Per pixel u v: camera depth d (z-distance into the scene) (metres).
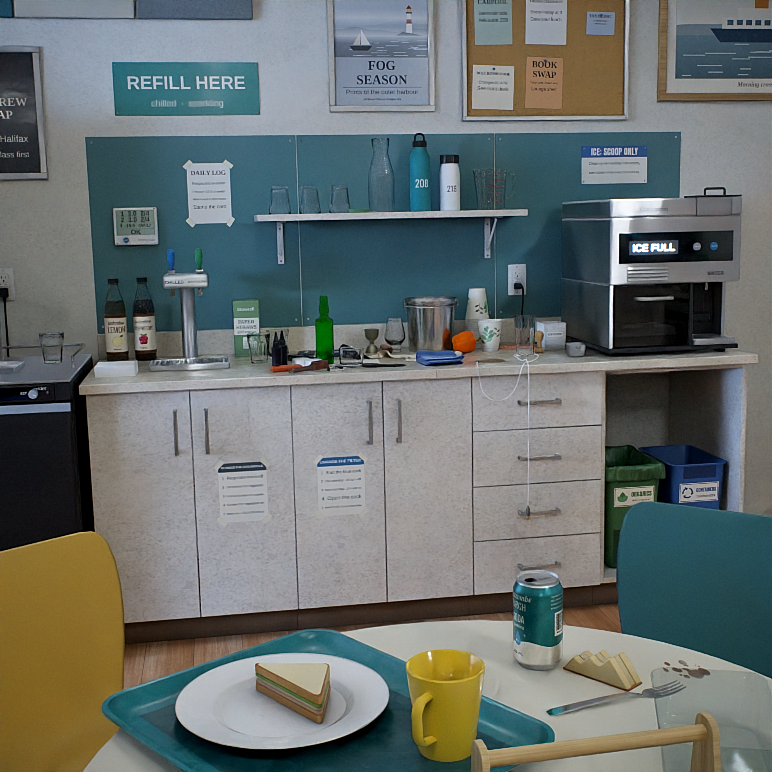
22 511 3.139
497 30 3.836
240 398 3.280
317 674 1.306
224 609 3.371
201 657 3.301
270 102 3.754
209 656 3.307
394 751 1.195
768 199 4.119
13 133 3.620
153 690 1.341
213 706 1.293
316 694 1.252
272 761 1.178
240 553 3.353
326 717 1.270
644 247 3.474
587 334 3.704
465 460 3.431
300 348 3.880
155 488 3.278
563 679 1.380
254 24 3.706
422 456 3.405
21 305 3.716
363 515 3.401
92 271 3.739
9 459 3.110
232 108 3.732
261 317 3.859
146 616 3.333
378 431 3.369
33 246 3.693
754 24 3.987
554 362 3.440
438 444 3.408
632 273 3.478
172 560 3.320
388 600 3.459
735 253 3.533
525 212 3.739
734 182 4.086
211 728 1.228
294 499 3.376
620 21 3.907
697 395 3.911
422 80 3.823
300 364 3.459
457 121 3.874
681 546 1.892
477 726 1.186
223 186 3.767
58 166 3.668
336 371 3.344
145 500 3.278
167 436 3.260
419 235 3.911
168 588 3.331
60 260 3.715
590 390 3.467
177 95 3.695
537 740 1.200
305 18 3.731
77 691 1.767
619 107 3.954
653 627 1.902
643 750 1.193
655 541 1.915
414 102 3.830
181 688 1.360
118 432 3.233
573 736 1.228
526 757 0.874
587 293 3.685
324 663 1.338
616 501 3.633
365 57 3.778
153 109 3.689
